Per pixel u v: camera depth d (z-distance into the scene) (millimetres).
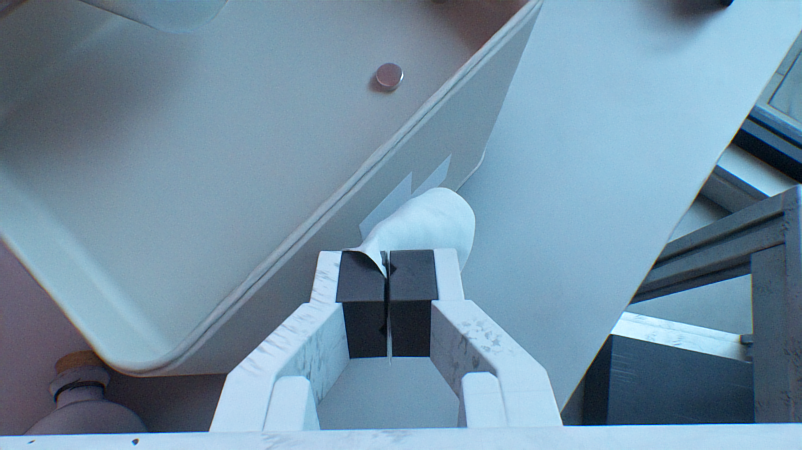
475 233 318
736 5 371
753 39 362
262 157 201
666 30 365
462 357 87
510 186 328
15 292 310
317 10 223
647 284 540
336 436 62
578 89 350
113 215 194
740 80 351
